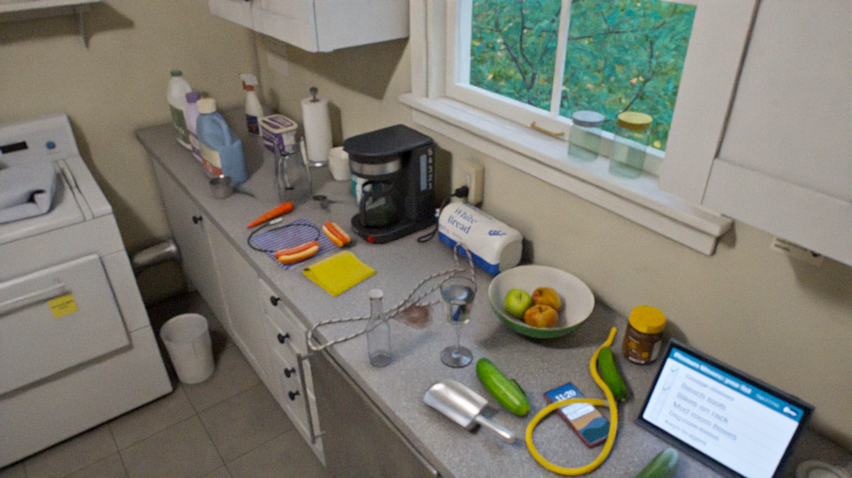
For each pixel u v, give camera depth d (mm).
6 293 1777
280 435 2206
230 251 2002
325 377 1435
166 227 2796
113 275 2003
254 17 1775
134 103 2472
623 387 1154
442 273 1552
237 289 2107
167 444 2166
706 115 732
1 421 1961
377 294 1173
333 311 1420
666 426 1080
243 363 2546
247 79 2339
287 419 2274
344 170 2032
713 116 725
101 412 2192
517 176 1542
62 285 1834
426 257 1630
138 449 2145
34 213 1820
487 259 1513
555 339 1329
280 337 1703
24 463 2085
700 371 1043
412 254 1643
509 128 1512
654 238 1254
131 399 2252
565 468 1016
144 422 2257
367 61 1951
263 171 2137
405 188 1701
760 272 1083
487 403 1117
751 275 1100
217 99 2692
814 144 648
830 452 1051
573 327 1246
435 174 1848
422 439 1086
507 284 1424
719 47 690
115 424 2247
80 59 2276
